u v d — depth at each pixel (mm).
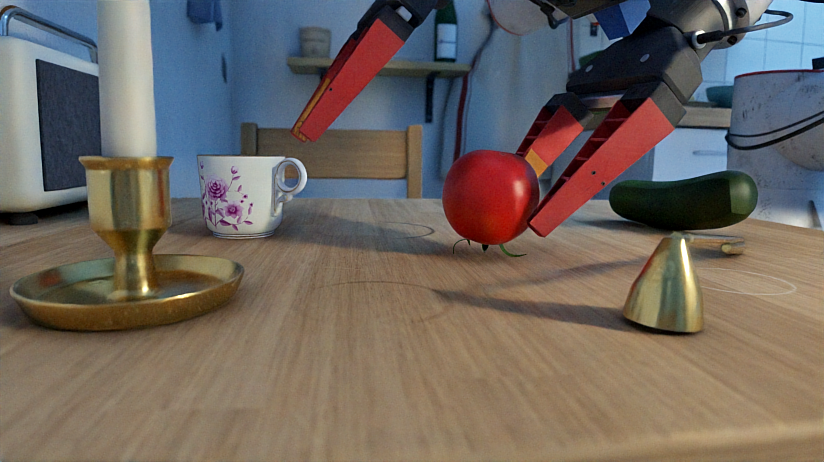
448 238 391
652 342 178
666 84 284
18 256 297
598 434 118
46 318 174
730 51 1674
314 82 1544
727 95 1170
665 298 185
